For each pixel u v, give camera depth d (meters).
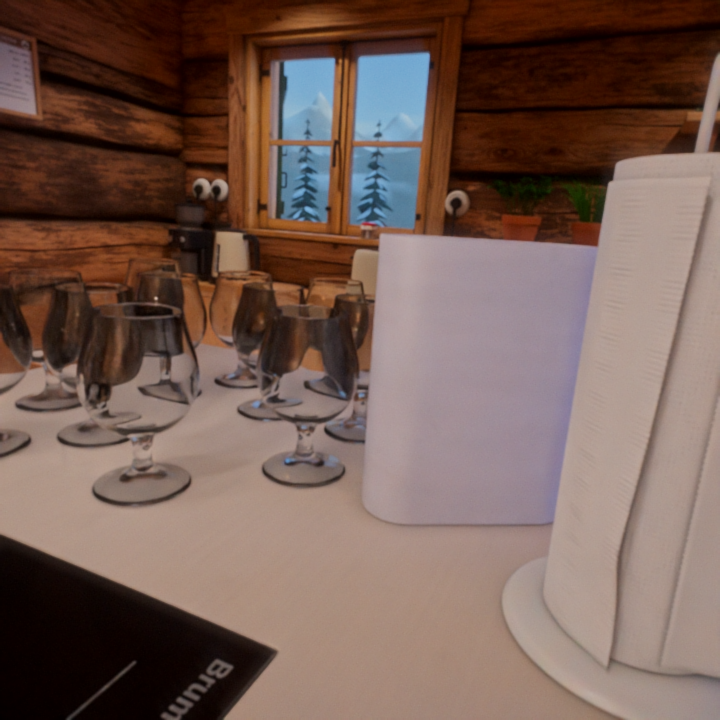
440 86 1.950
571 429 0.328
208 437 0.602
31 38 1.806
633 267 0.278
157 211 2.399
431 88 2.047
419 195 2.139
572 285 0.420
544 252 0.411
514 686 0.305
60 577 0.367
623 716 0.288
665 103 1.711
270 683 0.295
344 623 0.341
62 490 0.475
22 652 0.306
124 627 0.327
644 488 0.288
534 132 1.870
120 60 2.130
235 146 2.341
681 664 0.302
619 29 1.737
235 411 0.684
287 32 2.165
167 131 2.376
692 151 1.702
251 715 0.277
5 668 0.296
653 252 0.268
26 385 0.728
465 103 1.951
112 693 0.284
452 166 2.009
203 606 0.348
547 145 1.863
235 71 2.273
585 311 0.430
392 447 0.441
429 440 0.437
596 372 0.301
